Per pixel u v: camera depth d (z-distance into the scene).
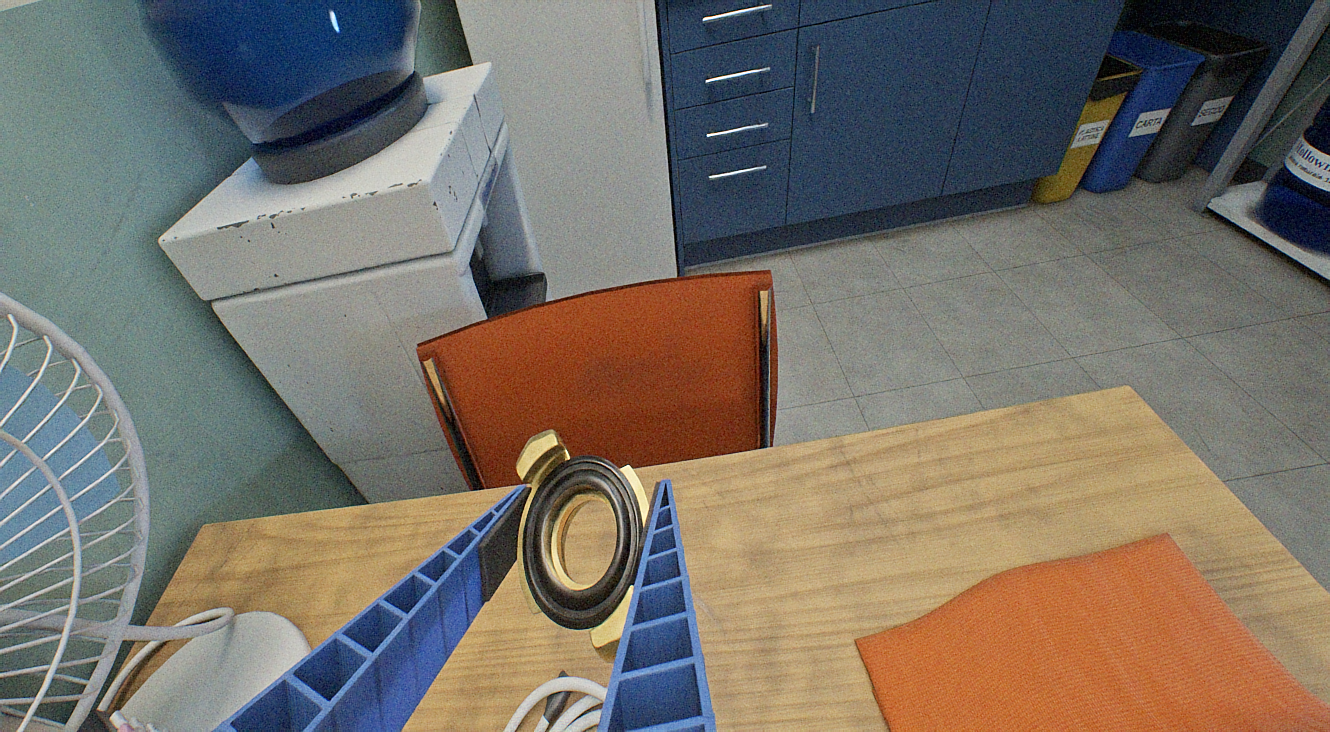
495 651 0.342
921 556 0.334
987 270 1.482
